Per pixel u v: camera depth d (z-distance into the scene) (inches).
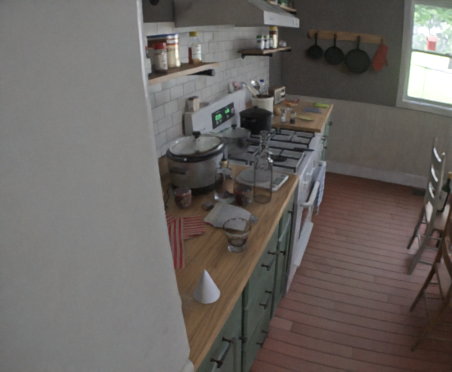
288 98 132.62
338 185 126.98
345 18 106.30
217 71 73.18
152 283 9.53
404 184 125.09
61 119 5.42
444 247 52.67
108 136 6.74
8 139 4.42
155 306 9.91
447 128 106.68
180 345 12.28
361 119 122.64
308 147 71.50
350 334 63.27
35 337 5.34
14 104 4.38
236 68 83.42
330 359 58.09
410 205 110.11
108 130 6.70
